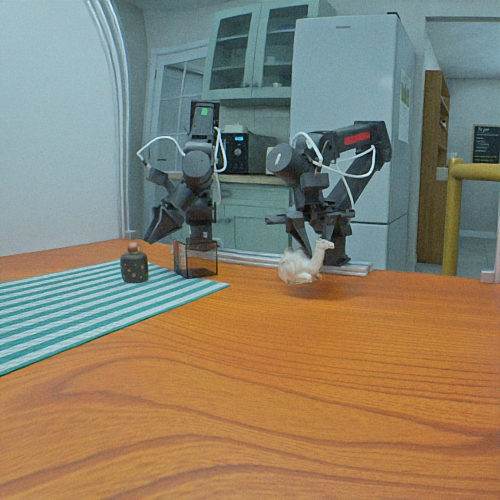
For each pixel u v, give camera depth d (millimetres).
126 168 980
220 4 2719
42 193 845
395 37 1925
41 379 385
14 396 371
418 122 2585
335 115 2003
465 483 265
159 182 678
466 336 557
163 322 498
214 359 428
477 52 4133
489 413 373
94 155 911
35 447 311
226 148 2347
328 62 1981
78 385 363
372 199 2018
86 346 427
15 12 852
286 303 648
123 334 447
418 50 2539
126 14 2730
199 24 2762
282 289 719
